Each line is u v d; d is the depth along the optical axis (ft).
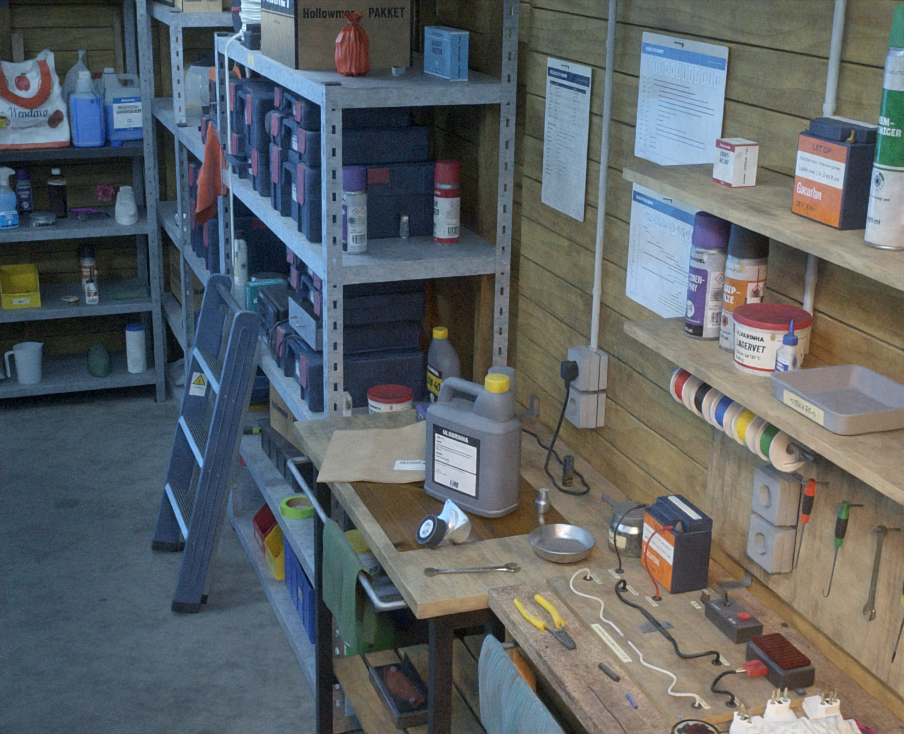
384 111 10.710
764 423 6.494
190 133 15.754
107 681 11.991
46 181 18.822
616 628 7.064
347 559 8.366
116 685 11.932
